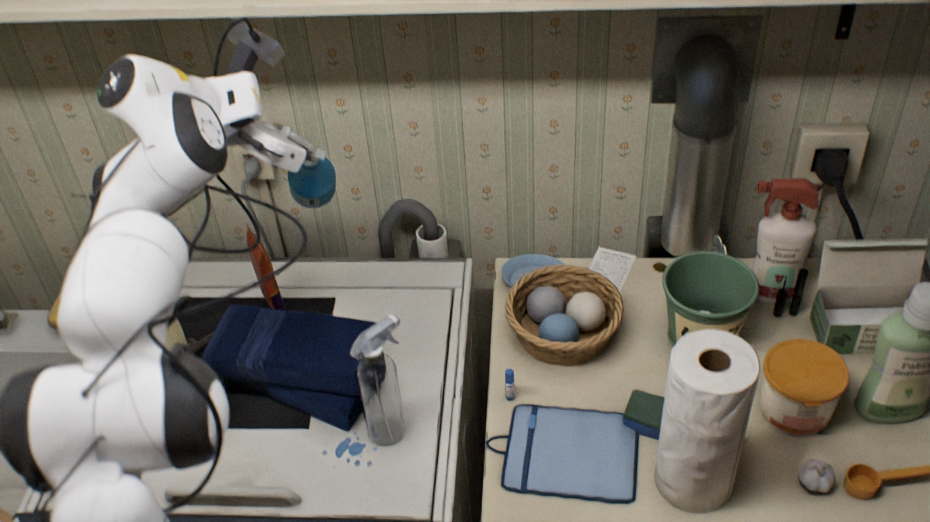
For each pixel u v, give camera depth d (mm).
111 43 1740
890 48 1648
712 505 1450
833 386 1490
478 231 1990
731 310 1704
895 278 1670
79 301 922
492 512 1483
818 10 1609
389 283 1866
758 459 1524
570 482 1500
